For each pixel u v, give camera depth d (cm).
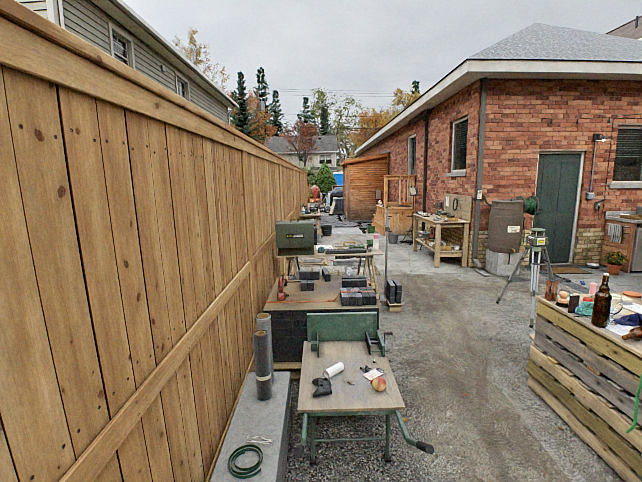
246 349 256.5
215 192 189.7
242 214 255.0
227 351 205.6
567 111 539.9
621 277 510.2
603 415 178.6
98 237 87.5
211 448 170.1
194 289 155.0
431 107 753.6
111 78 91.2
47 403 68.6
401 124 992.3
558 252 594.1
